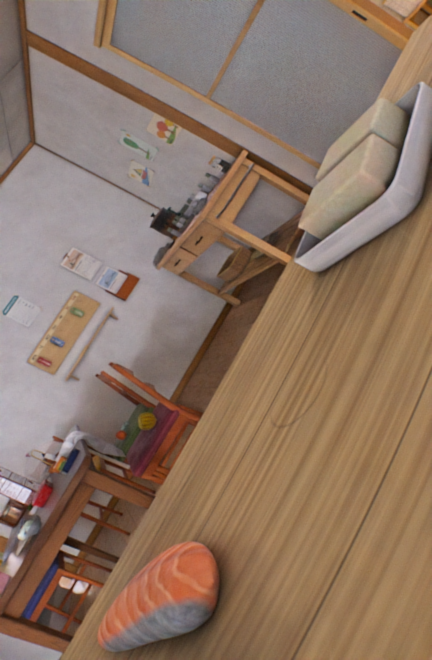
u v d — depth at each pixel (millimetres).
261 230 4117
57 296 4197
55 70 3117
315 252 335
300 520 199
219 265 4665
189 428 3514
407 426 176
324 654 141
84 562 2956
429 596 122
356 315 268
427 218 256
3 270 4095
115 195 4475
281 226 3673
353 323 266
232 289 4667
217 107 2779
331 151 386
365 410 207
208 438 366
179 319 4477
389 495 162
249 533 229
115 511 3632
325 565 167
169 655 219
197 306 4544
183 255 3805
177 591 209
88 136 3816
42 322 4130
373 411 201
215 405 400
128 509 3650
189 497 327
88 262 4287
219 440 343
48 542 1758
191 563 221
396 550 143
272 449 263
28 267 4160
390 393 198
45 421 4018
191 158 3509
